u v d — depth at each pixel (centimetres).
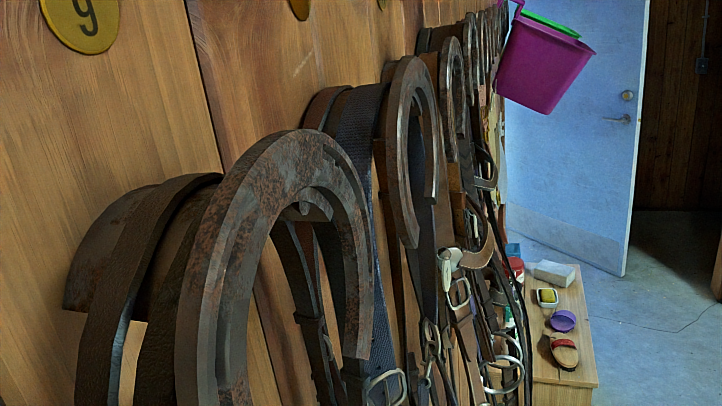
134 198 16.3
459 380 106.8
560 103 307.3
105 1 15.6
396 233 43.2
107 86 16.0
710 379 218.0
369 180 26.8
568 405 172.2
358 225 19.8
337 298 24.8
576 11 277.1
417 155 39.2
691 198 376.1
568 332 189.7
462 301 49.2
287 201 13.9
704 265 305.0
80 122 15.0
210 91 21.8
